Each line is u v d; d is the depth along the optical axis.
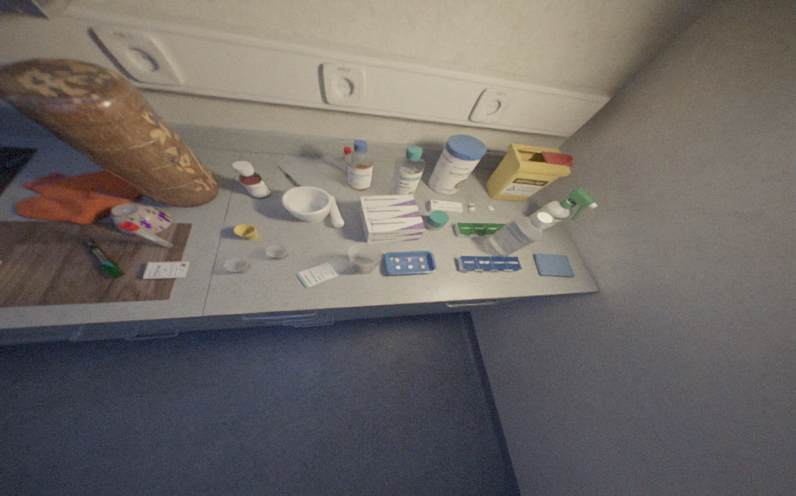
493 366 1.187
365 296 0.519
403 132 0.650
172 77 0.429
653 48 0.495
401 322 1.385
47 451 0.899
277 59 0.423
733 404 0.432
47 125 0.318
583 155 0.682
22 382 0.974
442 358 1.332
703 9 0.437
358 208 0.629
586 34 0.460
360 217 0.616
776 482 0.392
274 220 0.565
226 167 0.611
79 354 1.049
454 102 0.534
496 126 0.609
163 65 0.410
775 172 0.378
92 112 0.314
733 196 0.420
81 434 0.936
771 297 0.387
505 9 0.413
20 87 0.291
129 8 0.364
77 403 0.975
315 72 0.449
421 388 1.241
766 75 0.381
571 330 0.748
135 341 1.108
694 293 0.474
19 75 0.299
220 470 0.961
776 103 0.374
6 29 0.355
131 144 0.366
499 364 1.136
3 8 0.302
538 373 0.894
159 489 0.907
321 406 1.124
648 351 0.554
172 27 0.369
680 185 0.486
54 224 0.467
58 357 1.031
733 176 0.419
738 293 0.420
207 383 1.085
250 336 1.206
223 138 0.600
